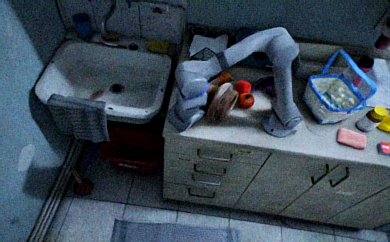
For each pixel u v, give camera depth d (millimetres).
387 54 1353
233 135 1055
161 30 1380
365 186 1243
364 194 1310
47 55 1314
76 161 1862
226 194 1519
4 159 1138
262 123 1088
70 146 1727
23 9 1108
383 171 1119
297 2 1202
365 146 1054
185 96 749
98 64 1453
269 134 1070
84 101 1170
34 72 1235
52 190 1547
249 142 1044
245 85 1114
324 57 1307
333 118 1074
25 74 1176
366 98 959
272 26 1306
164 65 1337
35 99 1275
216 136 1045
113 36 1374
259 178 1307
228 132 1060
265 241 1702
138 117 1183
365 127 1094
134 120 1280
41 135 1375
